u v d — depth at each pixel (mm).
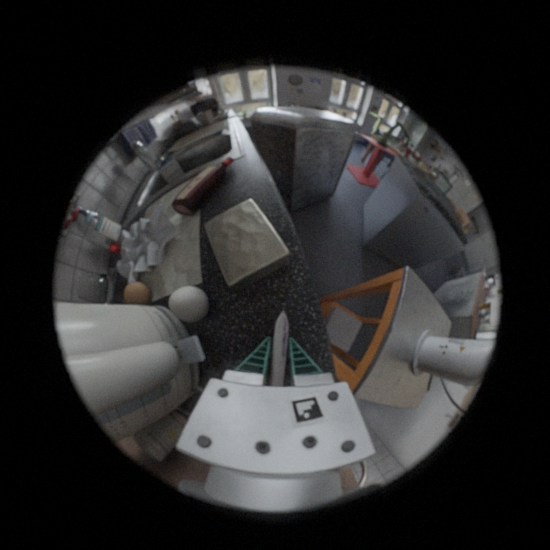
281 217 176
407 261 924
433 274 1057
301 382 70
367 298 1072
